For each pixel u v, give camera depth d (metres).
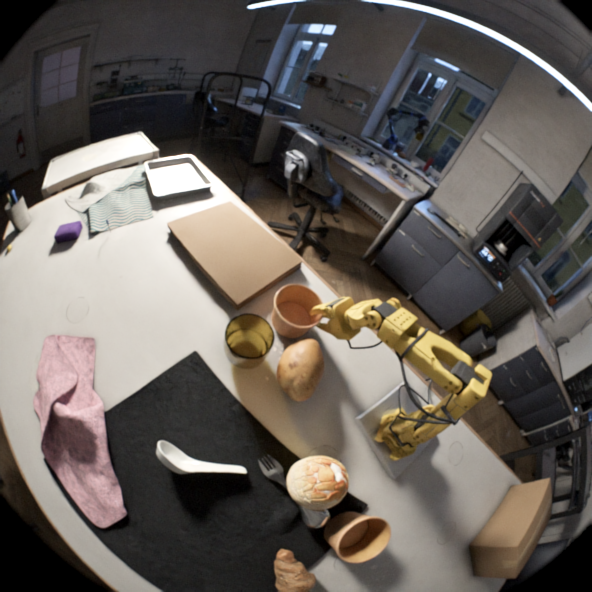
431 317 1.939
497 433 1.255
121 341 0.283
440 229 1.495
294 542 0.156
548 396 1.012
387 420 0.333
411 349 0.229
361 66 1.652
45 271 0.255
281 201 2.368
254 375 0.348
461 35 0.767
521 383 1.259
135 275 0.371
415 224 1.650
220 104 2.707
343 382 0.395
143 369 0.275
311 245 2.029
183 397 0.274
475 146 1.407
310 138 1.078
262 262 0.488
